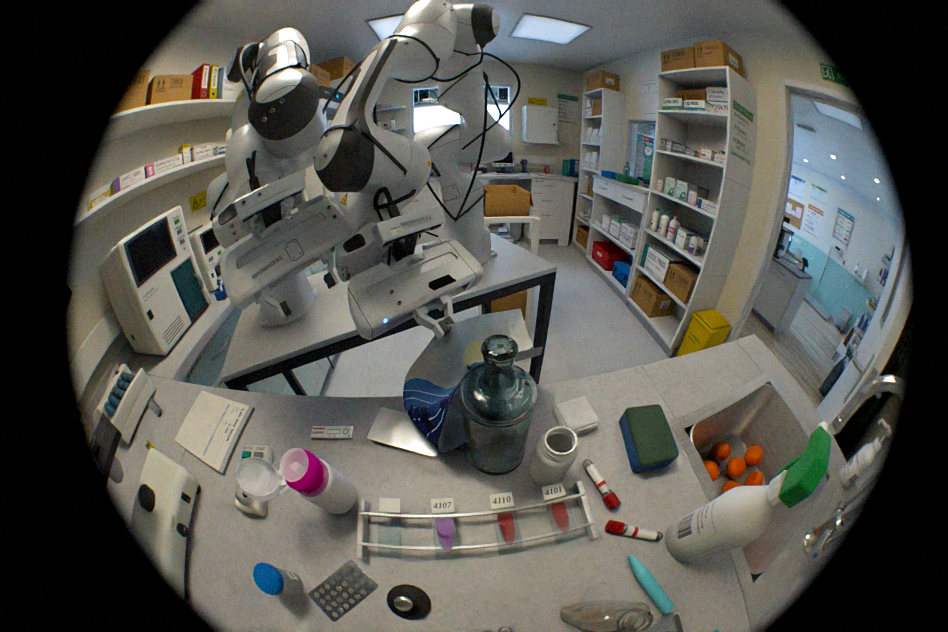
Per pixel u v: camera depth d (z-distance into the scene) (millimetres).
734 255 1232
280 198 223
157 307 343
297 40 216
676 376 414
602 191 2284
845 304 1524
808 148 1185
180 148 417
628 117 1997
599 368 1637
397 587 159
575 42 1581
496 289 668
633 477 273
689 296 1455
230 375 372
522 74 2506
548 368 1656
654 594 122
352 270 346
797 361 1388
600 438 332
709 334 1271
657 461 259
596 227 2568
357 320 294
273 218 254
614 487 266
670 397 377
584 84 2561
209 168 763
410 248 347
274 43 189
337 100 1329
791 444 246
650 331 1896
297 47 200
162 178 367
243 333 482
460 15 290
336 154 237
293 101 184
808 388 1091
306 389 1172
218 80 439
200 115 498
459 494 272
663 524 206
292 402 363
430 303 376
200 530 108
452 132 559
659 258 1699
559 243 3394
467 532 230
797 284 1416
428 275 361
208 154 612
